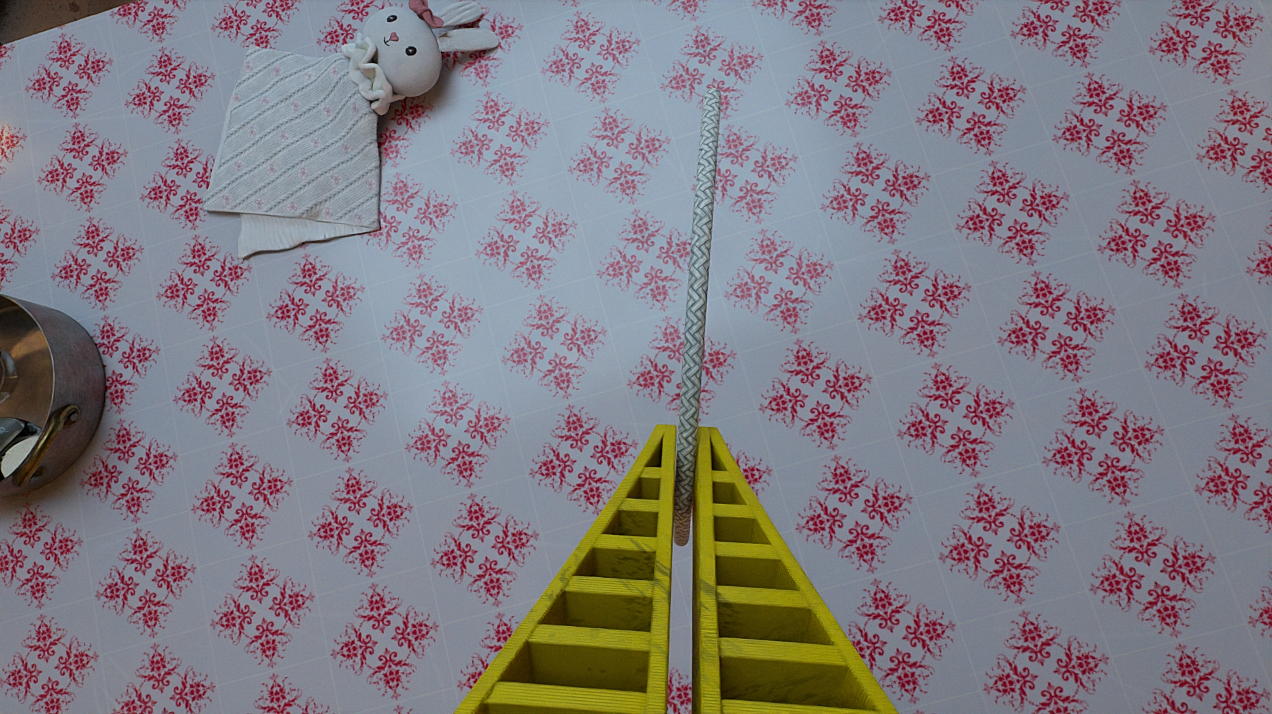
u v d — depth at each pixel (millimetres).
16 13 1735
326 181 631
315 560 593
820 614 88
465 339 608
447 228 624
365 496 597
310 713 575
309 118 643
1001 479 548
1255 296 549
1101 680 521
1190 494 533
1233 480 531
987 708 526
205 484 612
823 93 607
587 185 617
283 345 624
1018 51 595
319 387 615
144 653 596
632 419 583
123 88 678
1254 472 531
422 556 584
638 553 98
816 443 566
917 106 597
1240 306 549
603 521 103
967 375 562
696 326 113
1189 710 512
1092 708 519
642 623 94
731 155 607
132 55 682
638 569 101
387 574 585
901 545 548
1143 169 571
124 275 649
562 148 624
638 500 107
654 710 76
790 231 593
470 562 580
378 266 625
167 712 587
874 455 560
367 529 592
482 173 628
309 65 656
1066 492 542
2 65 696
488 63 643
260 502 605
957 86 596
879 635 541
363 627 581
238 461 612
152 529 611
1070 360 555
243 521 604
